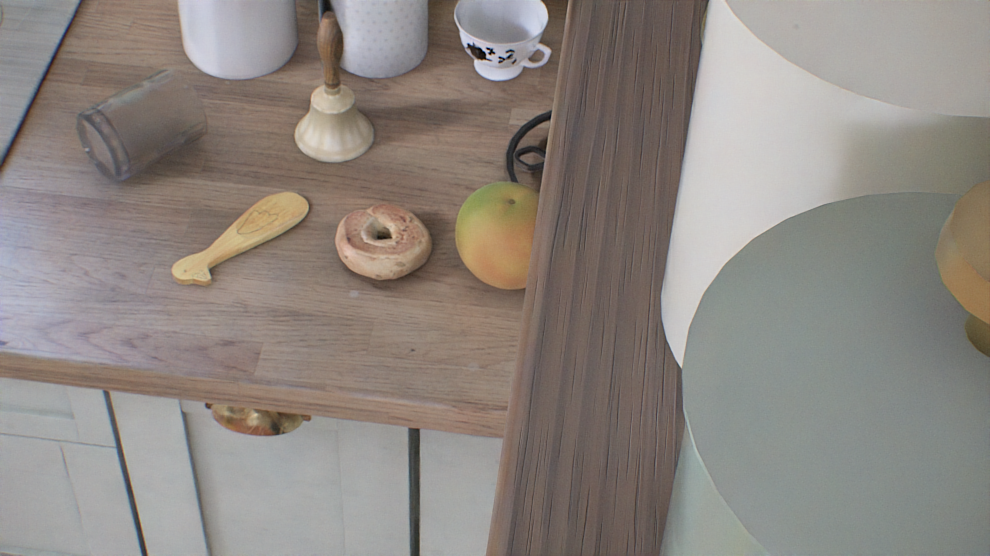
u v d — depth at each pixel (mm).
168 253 1533
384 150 1642
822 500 262
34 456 1637
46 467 1650
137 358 1444
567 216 495
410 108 1687
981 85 339
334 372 1442
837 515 260
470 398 1428
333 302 1499
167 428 1571
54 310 1479
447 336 1476
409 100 1696
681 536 305
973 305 250
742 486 268
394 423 1448
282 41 1699
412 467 1604
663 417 443
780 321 284
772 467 268
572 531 417
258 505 1668
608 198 501
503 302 1507
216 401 1456
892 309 275
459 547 1671
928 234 292
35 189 1585
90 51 1730
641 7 567
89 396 1547
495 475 1567
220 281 1511
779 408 272
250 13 1644
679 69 545
